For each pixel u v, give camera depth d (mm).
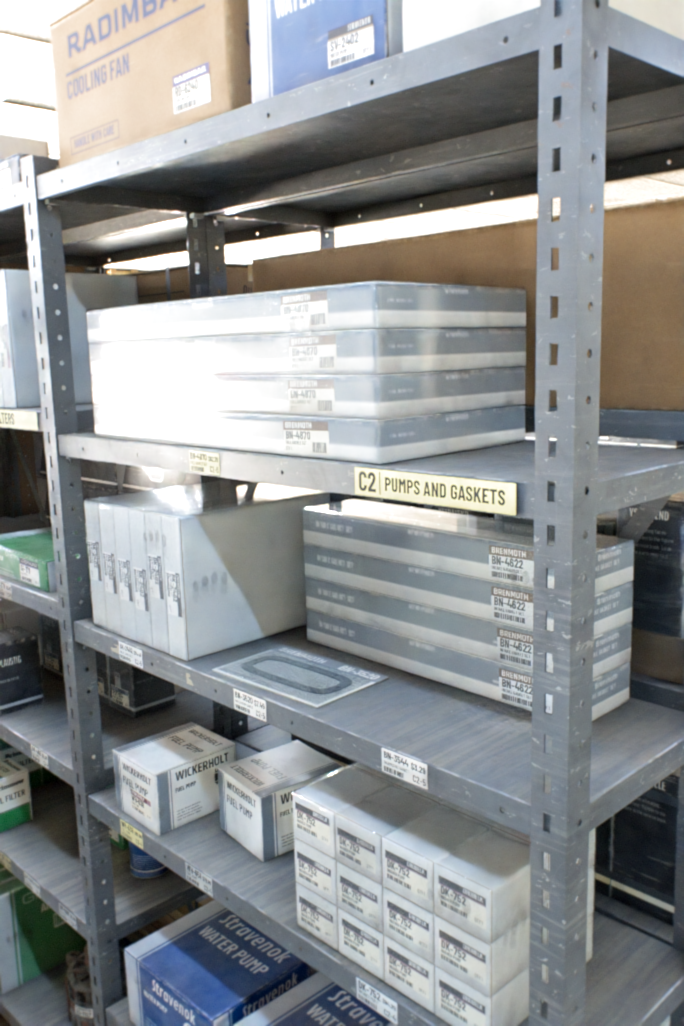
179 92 1075
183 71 1064
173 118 1091
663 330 1009
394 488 898
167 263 8113
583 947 853
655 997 1007
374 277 1305
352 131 1098
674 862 1114
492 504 813
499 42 745
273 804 1292
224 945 1528
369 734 997
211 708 1861
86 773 1504
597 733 984
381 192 1532
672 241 987
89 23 1198
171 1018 1444
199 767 1412
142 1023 1518
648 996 1009
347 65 882
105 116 1201
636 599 1106
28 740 1657
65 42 1250
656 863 1132
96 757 1514
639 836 1144
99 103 1207
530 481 789
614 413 1054
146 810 1390
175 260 7850
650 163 1283
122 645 1347
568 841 811
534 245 1110
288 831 1314
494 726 1009
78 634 1447
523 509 794
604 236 1043
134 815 1423
